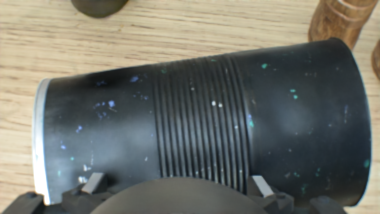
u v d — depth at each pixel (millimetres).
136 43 398
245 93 267
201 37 400
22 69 389
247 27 404
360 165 268
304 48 292
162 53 394
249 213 103
